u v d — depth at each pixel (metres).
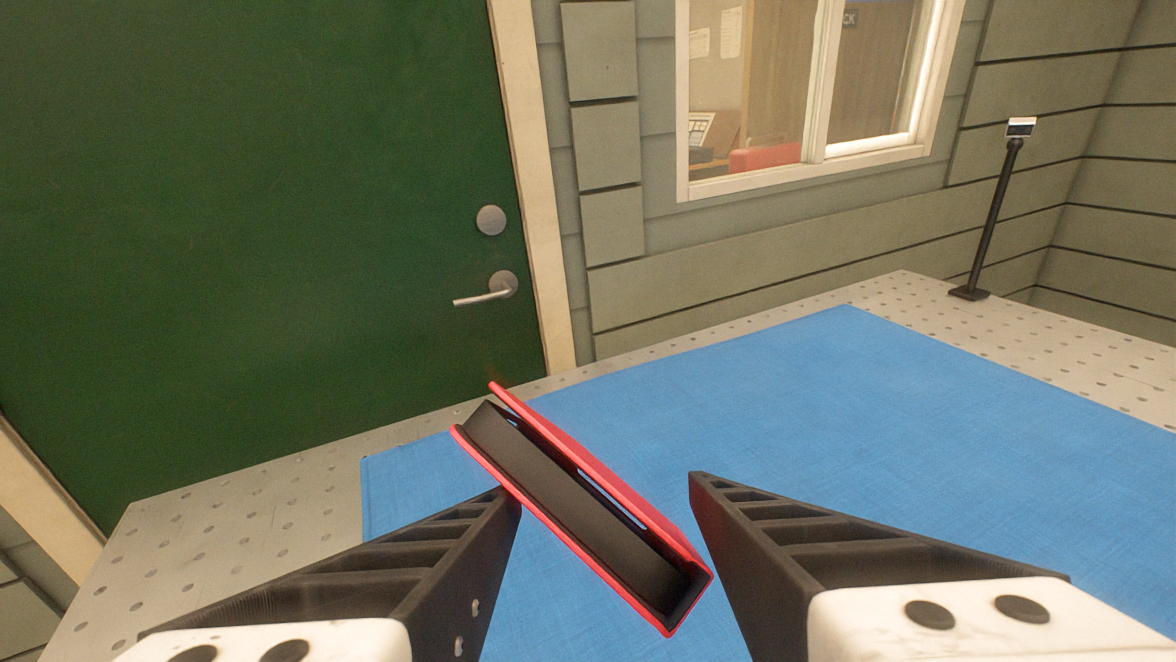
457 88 0.852
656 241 1.155
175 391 0.860
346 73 0.778
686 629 0.485
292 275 0.863
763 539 0.074
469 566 0.080
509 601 0.528
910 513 0.587
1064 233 1.871
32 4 0.616
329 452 0.788
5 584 0.868
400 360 1.010
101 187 0.712
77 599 0.577
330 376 0.963
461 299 0.954
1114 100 1.652
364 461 0.759
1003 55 1.372
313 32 0.741
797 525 0.081
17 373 0.759
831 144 1.309
